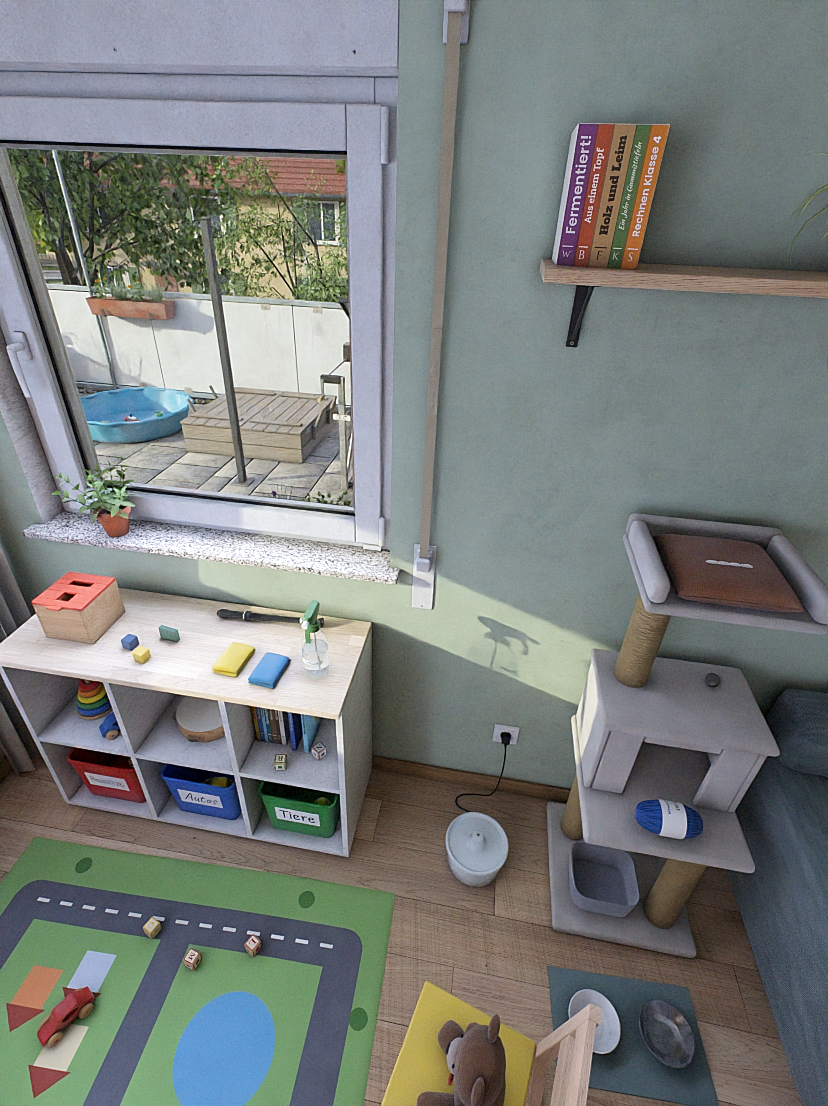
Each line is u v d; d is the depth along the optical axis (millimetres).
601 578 1466
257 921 1609
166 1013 1425
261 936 1577
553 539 1429
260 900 1657
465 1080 970
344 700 1408
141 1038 1382
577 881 1695
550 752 1857
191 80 1122
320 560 1582
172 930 1584
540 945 1585
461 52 960
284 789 1919
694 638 1517
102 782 1825
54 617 1513
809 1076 1176
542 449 1308
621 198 905
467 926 1620
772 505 1285
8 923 1587
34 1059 1344
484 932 1608
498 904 1674
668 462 1273
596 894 1665
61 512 1771
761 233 1021
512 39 940
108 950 1538
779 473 1244
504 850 1722
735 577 1095
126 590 1761
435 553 1509
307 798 1901
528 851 1814
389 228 1199
